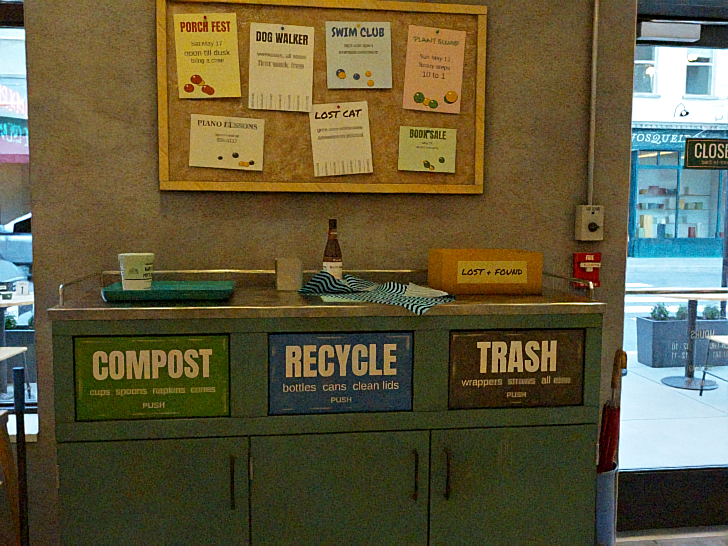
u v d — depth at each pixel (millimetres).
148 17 2330
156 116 2361
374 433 1978
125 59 2332
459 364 1998
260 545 1962
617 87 2568
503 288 2228
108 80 2330
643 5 2784
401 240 2510
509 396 2027
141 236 2388
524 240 2572
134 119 2352
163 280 2411
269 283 2461
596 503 2444
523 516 2061
